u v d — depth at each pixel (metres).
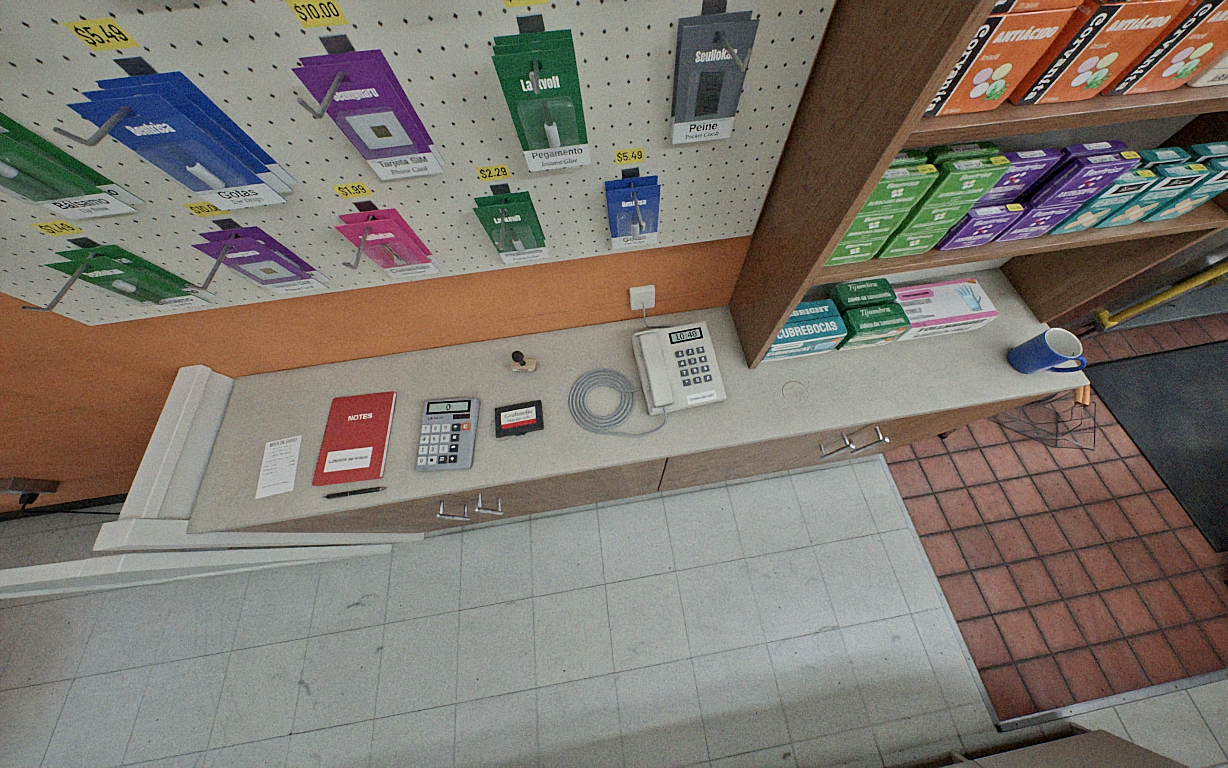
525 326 0.908
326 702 1.332
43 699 1.345
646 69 0.435
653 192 0.556
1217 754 1.228
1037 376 0.864
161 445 0.750
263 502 0.771
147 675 1.372
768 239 0.676
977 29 0.289
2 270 0.531
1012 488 1.608
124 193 0.462
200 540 0.773
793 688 1.328
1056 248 0.608
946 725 1.276
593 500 1.428
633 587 1.473
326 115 0.424
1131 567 1.470
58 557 1.551
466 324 0.861
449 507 1.000
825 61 0.448
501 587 1.480
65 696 1.348
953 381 0.862
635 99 0.463
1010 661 1.350
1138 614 1.402
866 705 1.304
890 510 1.579
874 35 0.370
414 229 0.585
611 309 0.901
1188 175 0.522
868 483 1.628
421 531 1.453
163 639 1.421
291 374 0.899
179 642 1.416
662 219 0.649
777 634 1.398
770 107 0.499
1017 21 0.305
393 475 0.791
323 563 1.527
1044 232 0.594
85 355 0.744
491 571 1.505
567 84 0.389
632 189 0.544
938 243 0.590
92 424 0.998
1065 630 1.386
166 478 0.736
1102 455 1.661
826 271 0.580
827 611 1.427
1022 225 0.568
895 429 1.023
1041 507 1.573
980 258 0.598
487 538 1.558
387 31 0.367
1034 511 1.566
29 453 1.092
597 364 0.896
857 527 1.552
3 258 0.515
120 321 0.659
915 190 0.464
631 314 0.936
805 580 1.473
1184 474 1.611
